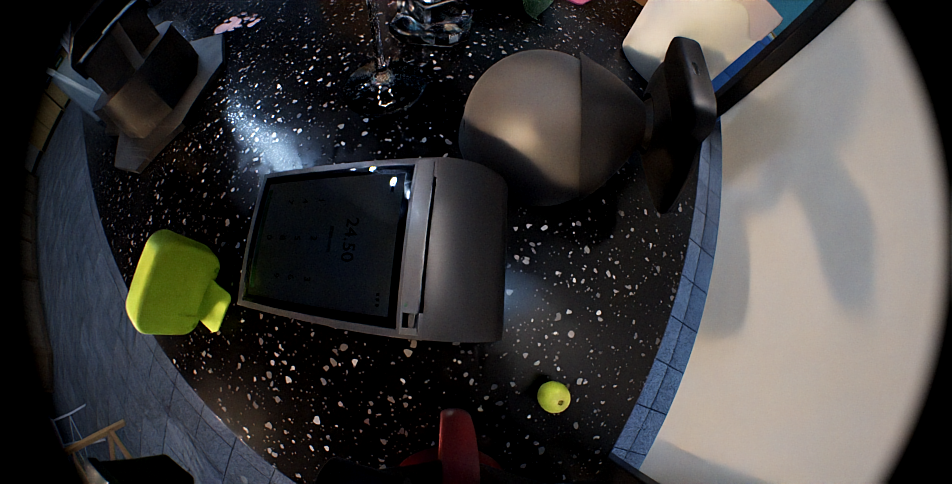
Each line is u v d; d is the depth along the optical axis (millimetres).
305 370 147
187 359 126
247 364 139
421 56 218
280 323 151
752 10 110
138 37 75
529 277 184
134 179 141
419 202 128
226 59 191
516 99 141
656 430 914
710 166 1334
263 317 149
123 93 86
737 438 123
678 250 210
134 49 73
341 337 157
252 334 145
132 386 522
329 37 212
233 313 145
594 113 135
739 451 114
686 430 177
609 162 153
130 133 129
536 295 182
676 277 204
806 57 142
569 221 199
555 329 178
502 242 144
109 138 135
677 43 102
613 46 270
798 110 166
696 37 175
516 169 160
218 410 123
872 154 65
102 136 130
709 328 223
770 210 195
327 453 134
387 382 155
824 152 127
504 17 251
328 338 155
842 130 100
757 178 228
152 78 111
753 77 245
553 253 191
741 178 258
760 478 81
